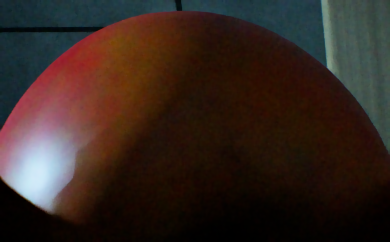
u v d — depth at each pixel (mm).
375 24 347
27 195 147
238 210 146
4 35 1492
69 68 154
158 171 141
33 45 1486
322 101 152
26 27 1478
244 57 150
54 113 149
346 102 157
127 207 141
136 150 141
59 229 143
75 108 147
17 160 151
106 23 1438
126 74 147
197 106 142
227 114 143
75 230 142
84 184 142
